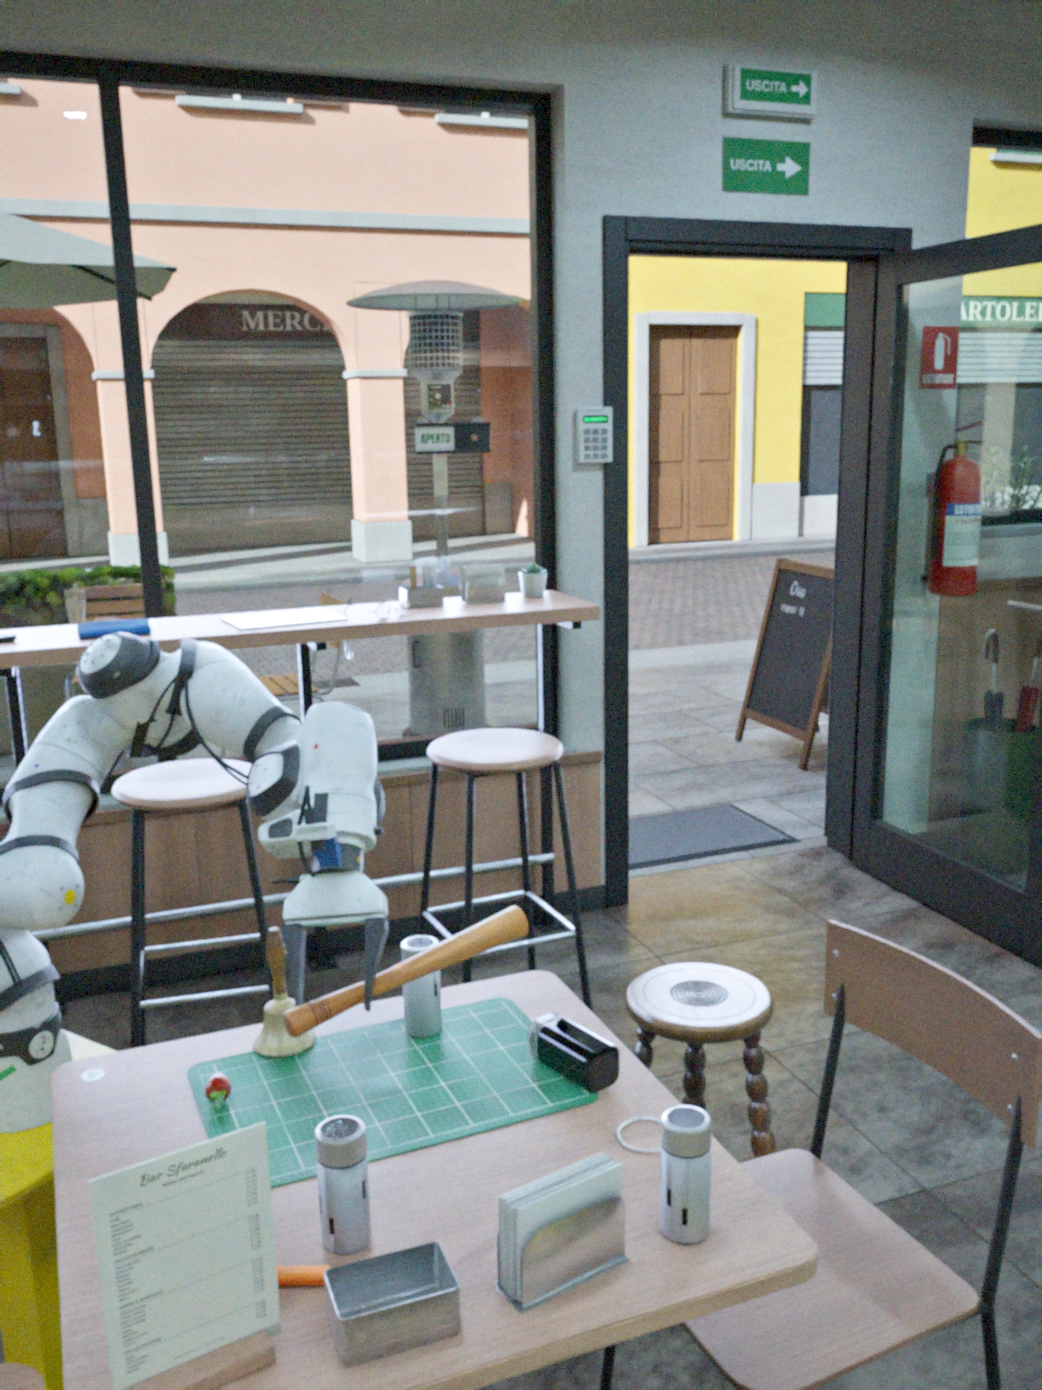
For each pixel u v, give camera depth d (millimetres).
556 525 3727
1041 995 3304
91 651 1703
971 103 3833
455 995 1742
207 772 2893
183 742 1786
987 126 3967
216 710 1622
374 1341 1063
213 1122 1433
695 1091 2668
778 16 3548
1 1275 1761
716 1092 2862
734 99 3507
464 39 3248
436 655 5804
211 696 1624
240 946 3528
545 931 3772
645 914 3891
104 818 3309
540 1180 1152
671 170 3527
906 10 3689
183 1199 1016
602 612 3736
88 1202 1293
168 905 3433
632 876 4214
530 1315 1118
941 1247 2317
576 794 3825
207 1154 1020
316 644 3123
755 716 5812
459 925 3766
